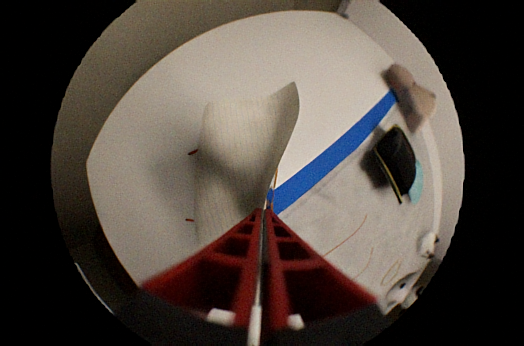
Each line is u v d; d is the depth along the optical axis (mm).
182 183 181
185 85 191
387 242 171
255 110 167
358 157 181
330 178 180
